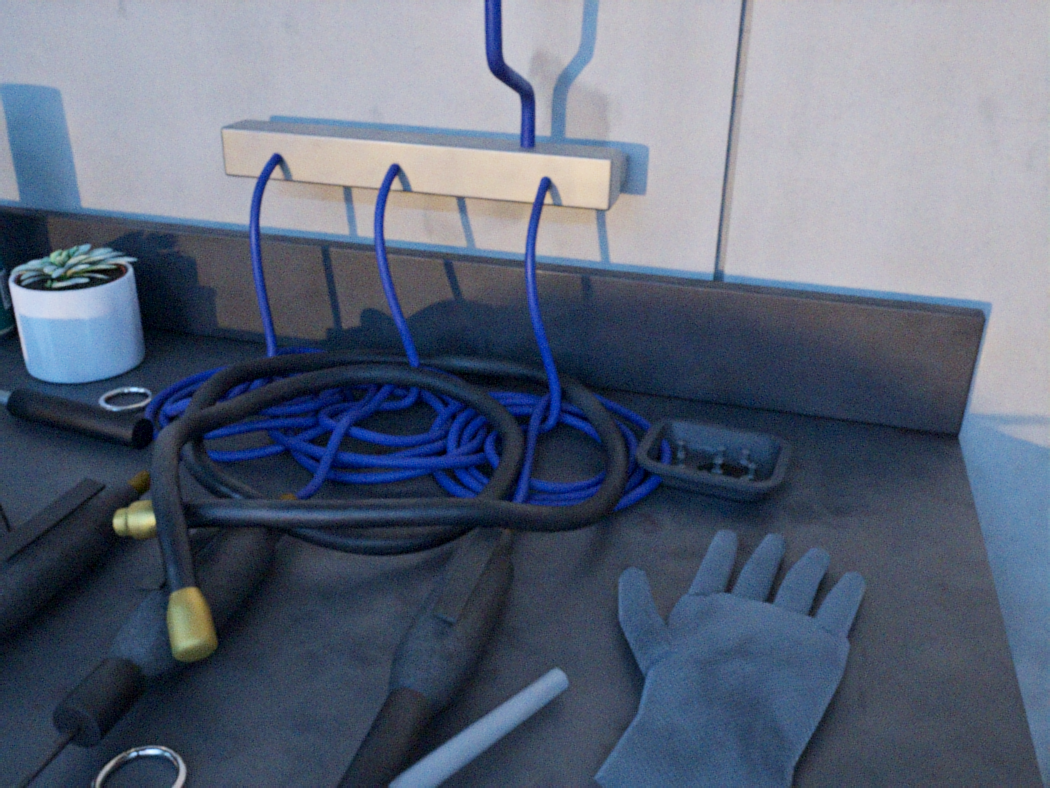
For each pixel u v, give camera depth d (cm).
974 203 76.3
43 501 68.0
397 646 51.1
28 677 52.7
